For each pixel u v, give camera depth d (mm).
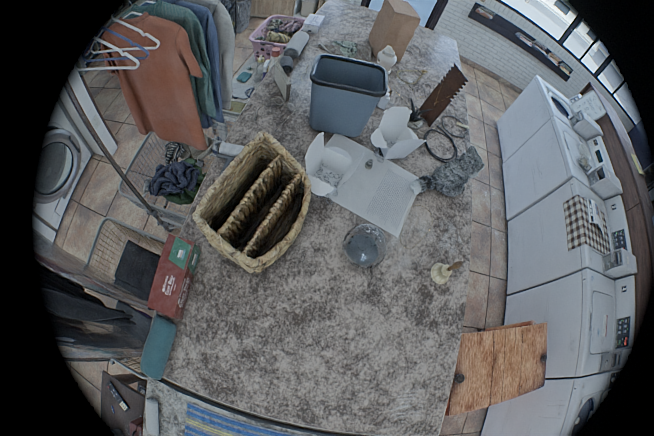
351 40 1518
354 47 1435
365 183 1126
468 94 3015
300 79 1287
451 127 1373
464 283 1054
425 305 989
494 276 2134
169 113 939
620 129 1592
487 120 2897
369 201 1099
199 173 1289
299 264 956
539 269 1740
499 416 1484
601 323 1134
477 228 2270
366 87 1111
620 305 1180
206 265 884
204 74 854
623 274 1223
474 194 2402
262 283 906
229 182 792
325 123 1117
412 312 970
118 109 1995
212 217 801
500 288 2105
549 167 1832
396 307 966
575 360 1079
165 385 684
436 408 843
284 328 866
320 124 1126
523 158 2232
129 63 671
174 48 638
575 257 1390
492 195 2454
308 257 972
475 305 2003
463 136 1356
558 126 1755
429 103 1289
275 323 866
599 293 1212
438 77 1541
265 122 1145
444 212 1156
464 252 1106
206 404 699
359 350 886
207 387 728
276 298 897
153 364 645
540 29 2338
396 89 1395
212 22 689
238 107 1681
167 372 709
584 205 1457
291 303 902
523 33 2499
